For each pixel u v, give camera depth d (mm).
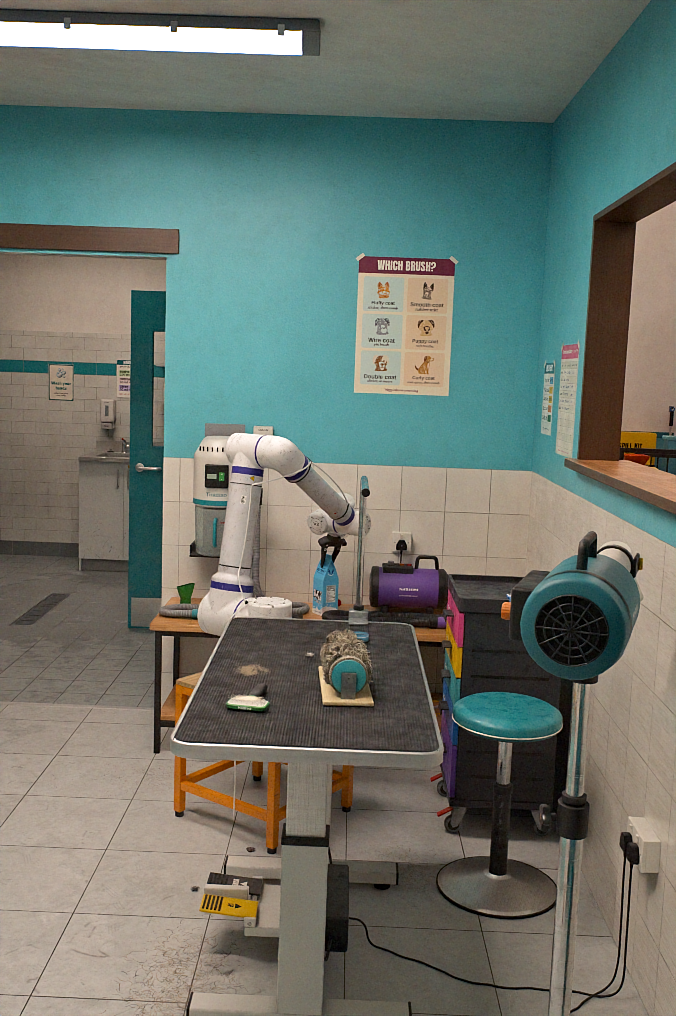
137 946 2812
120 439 8335
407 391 4492
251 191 4396
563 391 3908
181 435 4539
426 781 4034
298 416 4518
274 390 4505
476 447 4520
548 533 4103
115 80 3935
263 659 2827
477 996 2641
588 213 3608
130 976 2673
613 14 3041
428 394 4492
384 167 4373
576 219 3802
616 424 3550
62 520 8432
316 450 4536
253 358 4489
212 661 2794
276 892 2900
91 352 8248
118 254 4442
